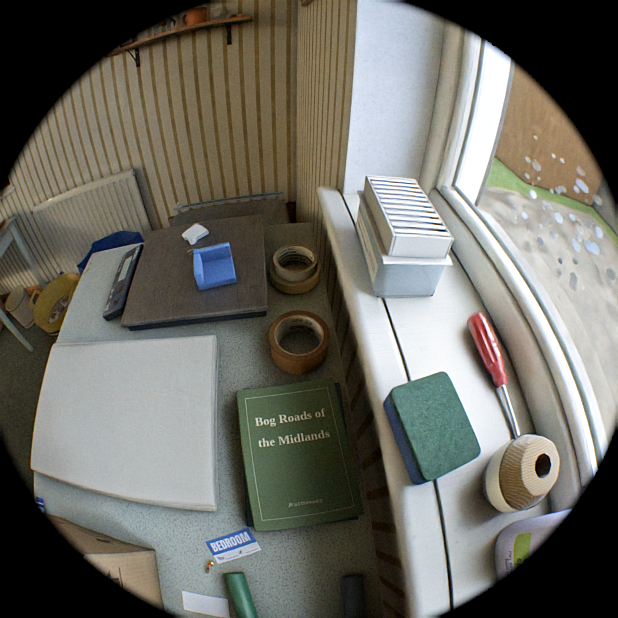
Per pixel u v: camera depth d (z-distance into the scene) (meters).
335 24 0.333
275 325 0.510
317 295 0.614
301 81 0.840
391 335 0.331
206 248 0.566
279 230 0.745
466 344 0.322
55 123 0.774
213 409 0.441
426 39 0.263
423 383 0.259
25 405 1.086
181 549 0.310
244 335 0.553
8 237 1.035
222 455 0.416
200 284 0.545
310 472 0.365
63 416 0.393
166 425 0.412
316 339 0.551
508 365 0.302
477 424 0.261
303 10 0.565
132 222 1.369
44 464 0.323
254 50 0.819
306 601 0.268
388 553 0.350
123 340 0.504
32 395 1.136
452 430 0.229
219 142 1.166
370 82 0.340
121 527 0.312
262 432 0.399
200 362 0.484
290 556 0.320
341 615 0.248
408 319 0.343
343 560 0.315
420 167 0.473
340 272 0.402
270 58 0.863
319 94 0.583
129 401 0.430
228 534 0.336
